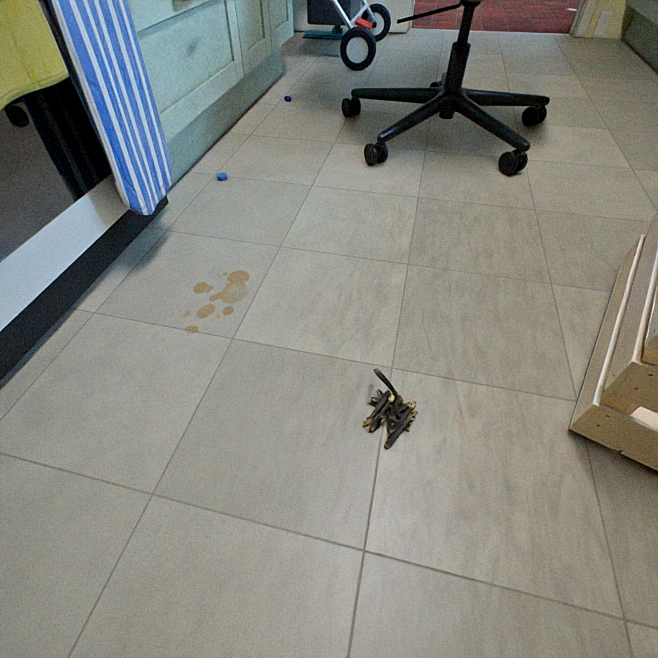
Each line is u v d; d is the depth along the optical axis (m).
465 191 1.128
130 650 0.448
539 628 0.457
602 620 0.462
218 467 0.592
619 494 0.558
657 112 1.498
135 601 0.479
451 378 0.695
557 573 0.494
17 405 0.668
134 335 0.773
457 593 0.481
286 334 0.770
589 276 0.873
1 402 0.672
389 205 1.083
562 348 0.738
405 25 2.342
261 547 0.518
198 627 0.461
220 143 1.368
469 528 0.531
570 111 1.518
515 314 0.798
